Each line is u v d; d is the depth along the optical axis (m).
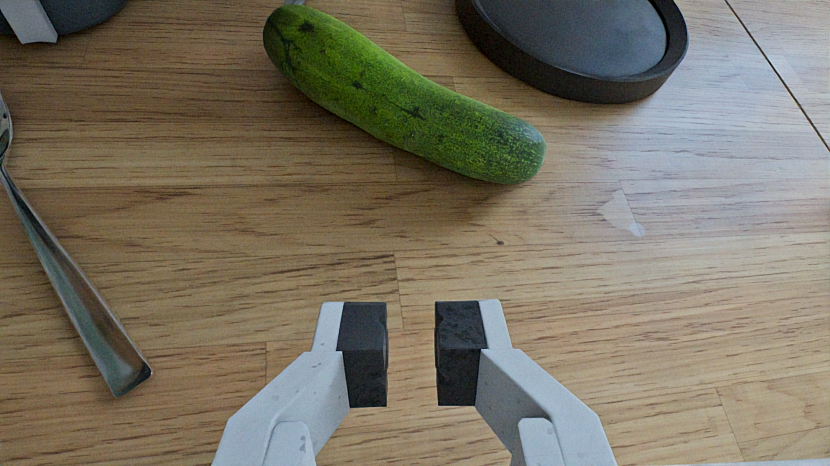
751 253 0.275
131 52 0.273
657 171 0.295
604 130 0.305
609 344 0.231
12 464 0.168
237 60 0.283
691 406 0.222
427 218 0.250
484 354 0.091
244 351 0.202
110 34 0.277
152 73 0.268
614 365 0.226
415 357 0.213
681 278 0.258
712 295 0.256
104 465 0.173
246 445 0.074
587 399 0.216
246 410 0.080
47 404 0.180
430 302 0.227
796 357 0.245
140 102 0.256
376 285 0.227
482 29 0.311
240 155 0.250
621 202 0.277
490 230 0.253
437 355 0.100
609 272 0.252
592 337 0.232
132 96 0.258
